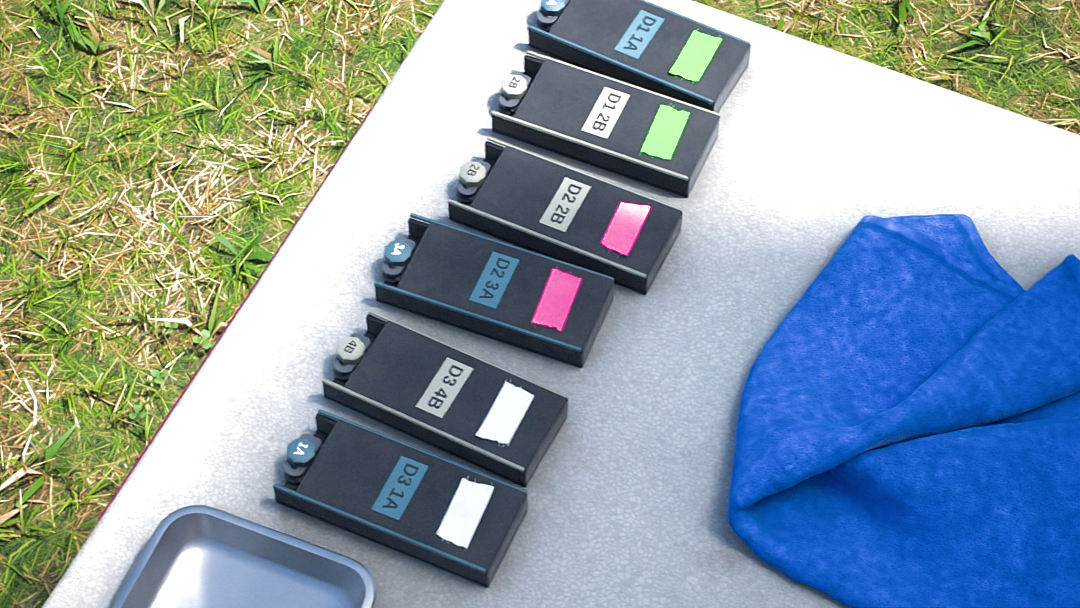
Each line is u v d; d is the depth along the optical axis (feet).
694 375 3.921
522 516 3.747
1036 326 3.917
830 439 3.702
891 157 4.181
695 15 4.366
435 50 4.314
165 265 7.030
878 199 4.129
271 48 7.507
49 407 6.749
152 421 6.725
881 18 7.593
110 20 7.567
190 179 7.211
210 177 7.216
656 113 4.160
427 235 4.008
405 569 3.714
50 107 7.365
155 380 6.722
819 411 3.795
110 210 7.143
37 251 7.039
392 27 7.561
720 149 4.189
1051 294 3.956
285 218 7.126
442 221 4.096
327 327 3.970
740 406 3.846
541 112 4.160
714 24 4.354
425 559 3.709
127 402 6.717
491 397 3.826
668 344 3.955
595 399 3.893
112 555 3.726
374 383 3.839
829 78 4.283
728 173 4.159
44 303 6.951
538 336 3.894
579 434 3.855
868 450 3.819
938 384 3.774
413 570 3.713
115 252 7.056
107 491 6.596
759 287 4.022
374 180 4.146
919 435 3.766
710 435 3.856
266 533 3.666
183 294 6.972
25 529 6.527
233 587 3.676
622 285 4.017
